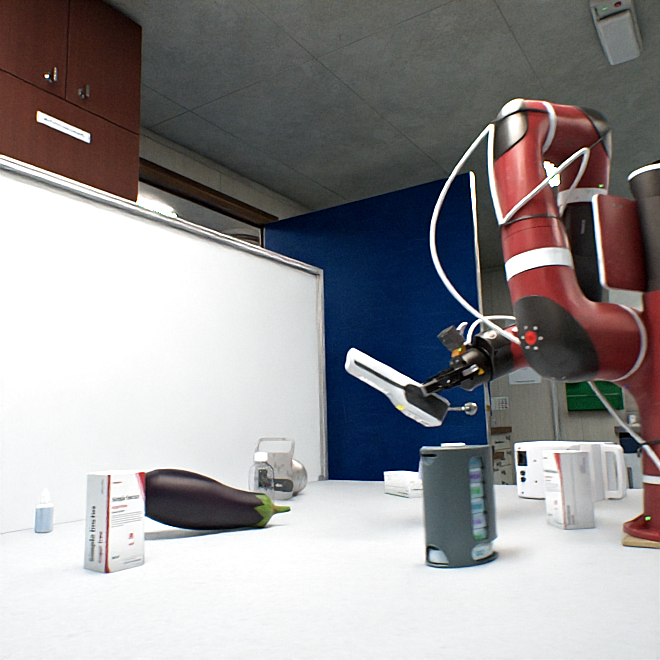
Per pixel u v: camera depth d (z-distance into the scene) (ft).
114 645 1.853
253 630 1.953
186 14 5.937
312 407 7.164
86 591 2.486
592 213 3.670
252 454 6.172
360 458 8.658
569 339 3.082
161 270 5.407
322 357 7.345
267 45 6.457
